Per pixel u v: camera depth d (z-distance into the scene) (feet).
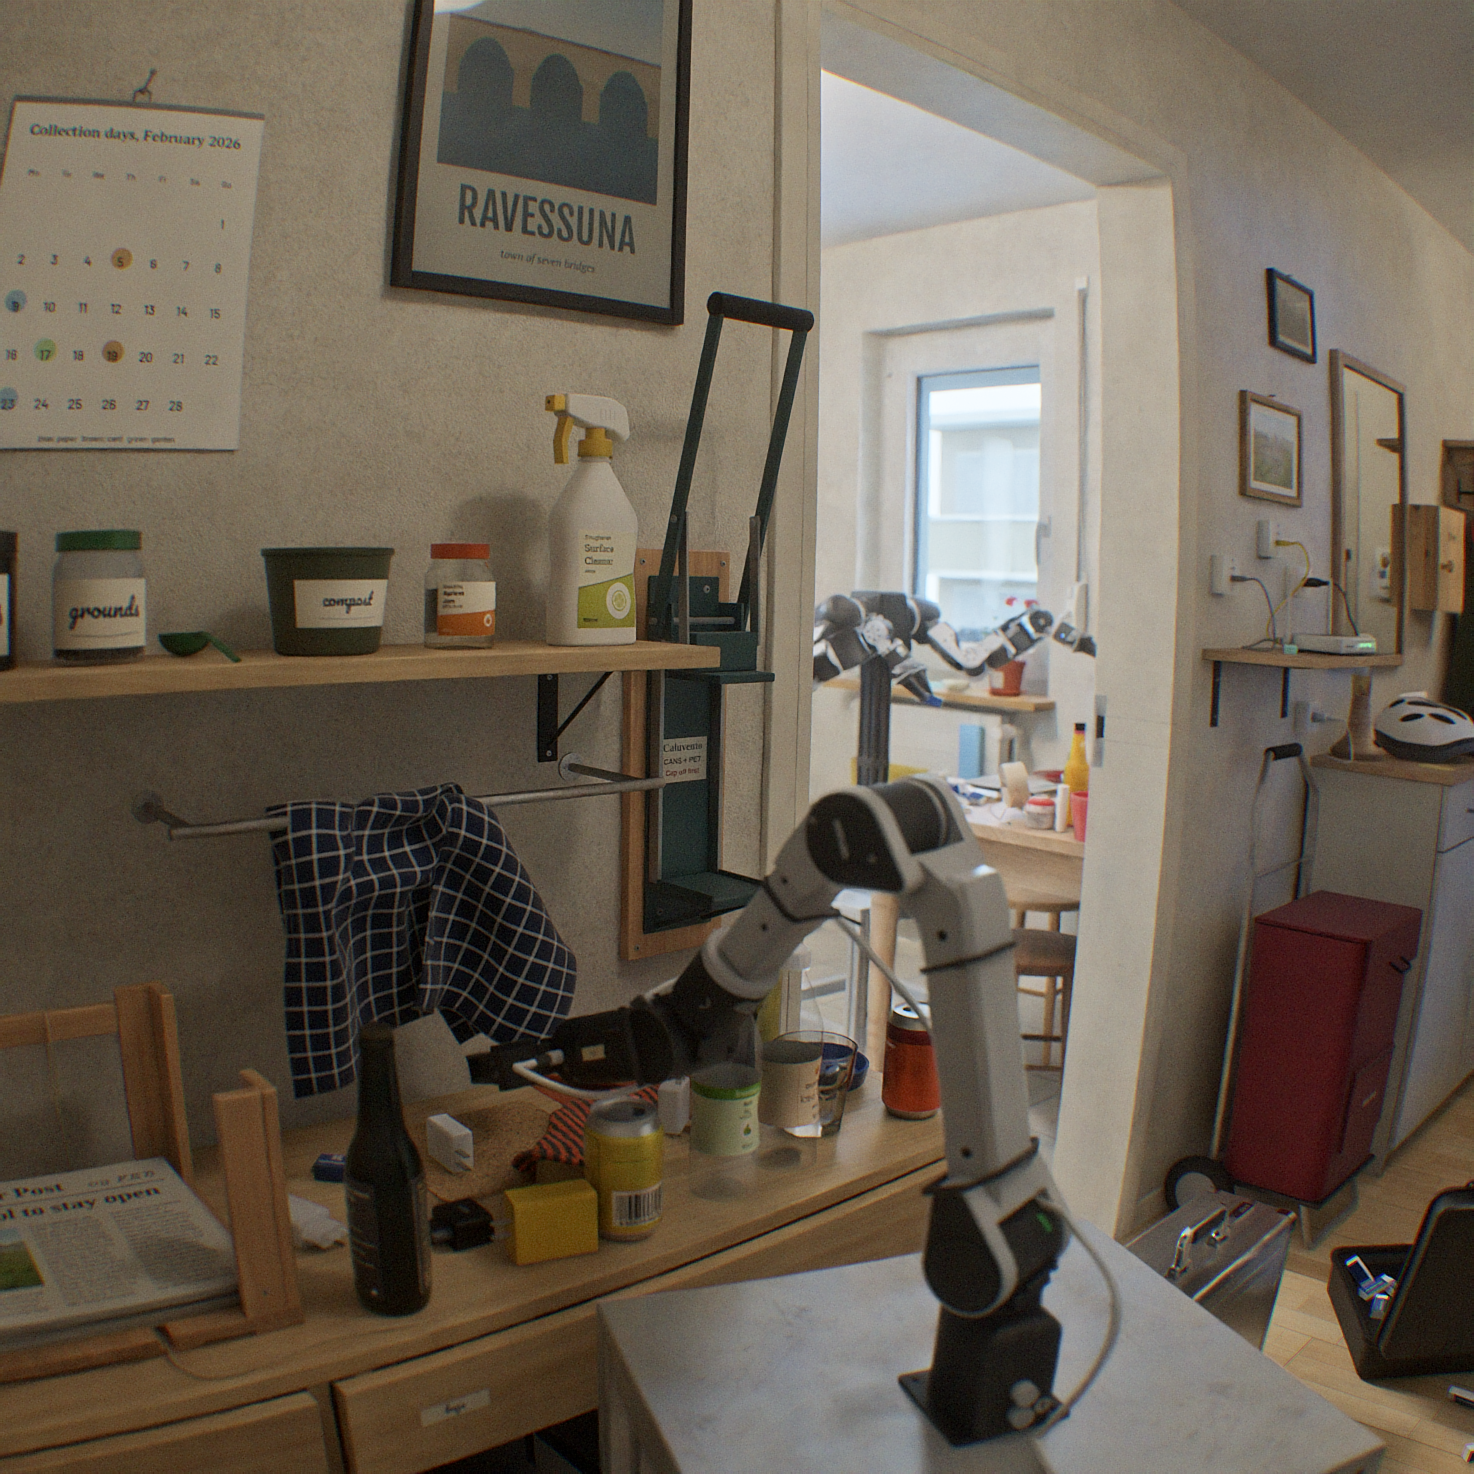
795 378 4.552
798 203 4.969
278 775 3.923
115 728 3.561
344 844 3.503
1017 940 9.644
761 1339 2.870
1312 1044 7.204
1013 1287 2.420
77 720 3.481
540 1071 3.330
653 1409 2.569
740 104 4.774
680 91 4.507
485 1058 3.525
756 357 4.979
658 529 4.770
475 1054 3.489
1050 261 12.190
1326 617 8.742
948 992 2.514
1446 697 10.962
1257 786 7.568
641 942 4.870
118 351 3.396
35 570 3.343
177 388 3.536
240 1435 2.486
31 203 3.124
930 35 5.379
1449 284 10.623
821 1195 3.715
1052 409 12.760
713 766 4.953
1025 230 12.374
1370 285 9.096
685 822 4.922
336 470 3.927
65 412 3.320
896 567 14.574
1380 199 9.292
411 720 4.208
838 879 2.599
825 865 2.614
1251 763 8.106
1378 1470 4.910
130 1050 3.376
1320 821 8.628
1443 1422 5.181
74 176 3.194
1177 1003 7.817
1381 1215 7.650
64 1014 3.239
